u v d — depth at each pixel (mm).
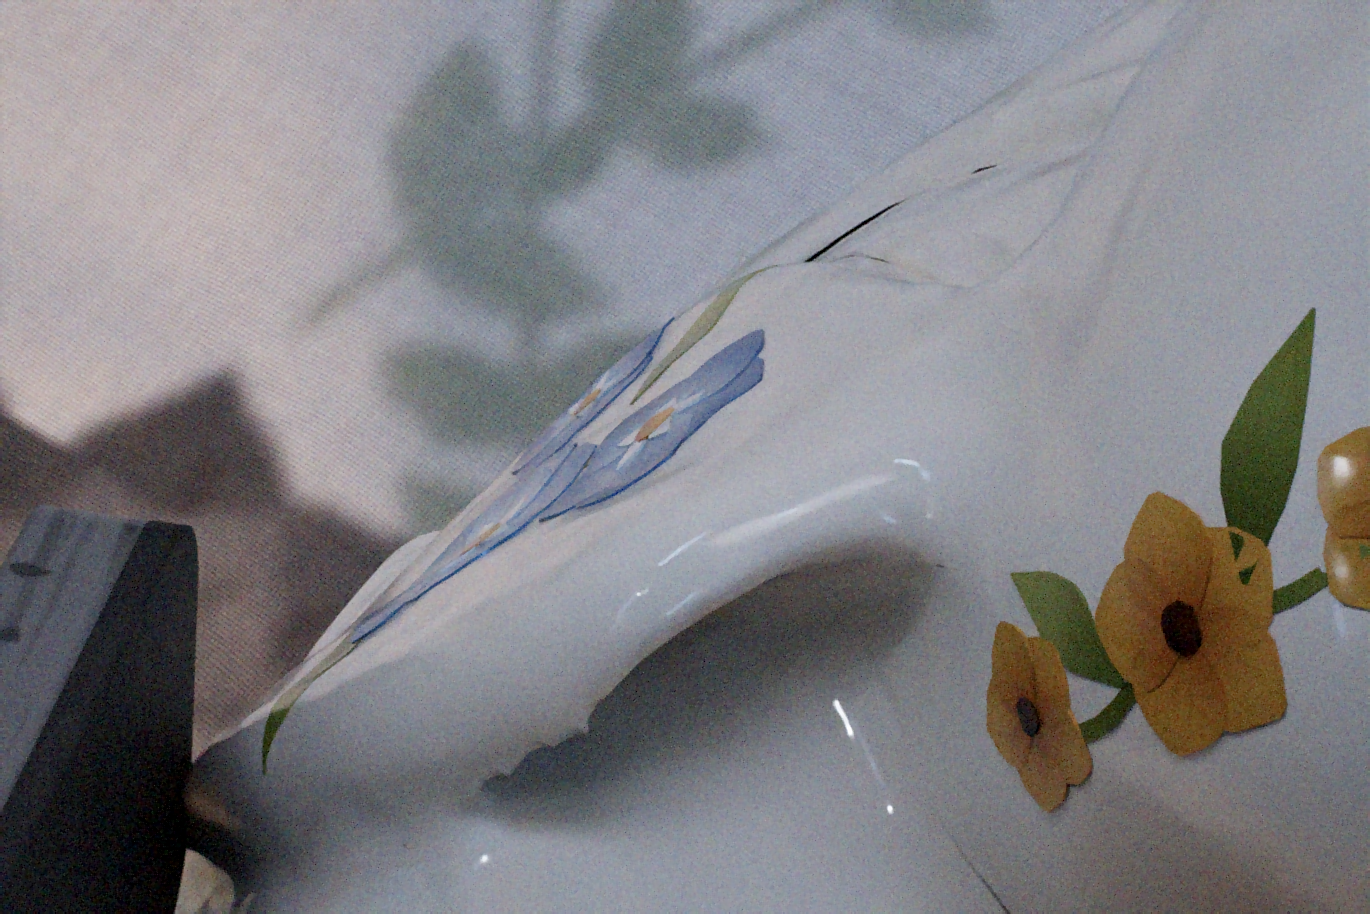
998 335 145
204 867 182
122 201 289
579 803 155
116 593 165
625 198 284
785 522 144
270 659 272
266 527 276
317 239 286
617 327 279
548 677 149
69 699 158
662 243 282
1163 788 133
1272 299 128
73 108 293
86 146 292
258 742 171
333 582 274
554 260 282
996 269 164
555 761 156
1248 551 127
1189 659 130
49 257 288
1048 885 142
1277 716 127
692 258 281
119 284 286
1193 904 136
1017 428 141
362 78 291
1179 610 129
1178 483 130
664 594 145
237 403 281
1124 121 144
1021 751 140
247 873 175
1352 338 125
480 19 292
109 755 162
